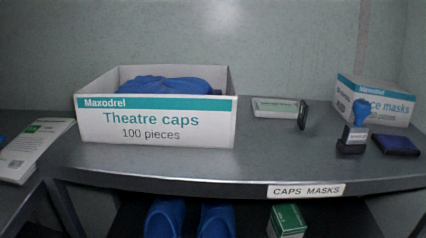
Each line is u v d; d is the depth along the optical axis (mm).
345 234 550
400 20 465
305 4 488
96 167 299
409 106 416
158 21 528
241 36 535
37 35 541
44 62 577
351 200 676
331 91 575
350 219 600
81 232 384
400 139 358
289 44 534
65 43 553
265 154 343
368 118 444
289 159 331
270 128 420
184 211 621
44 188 351
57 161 302
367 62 531
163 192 301
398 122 437
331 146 365
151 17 524
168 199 590
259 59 555
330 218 614
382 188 287
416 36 431
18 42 548
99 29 537
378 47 510
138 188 301
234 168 311
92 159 315
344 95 473
